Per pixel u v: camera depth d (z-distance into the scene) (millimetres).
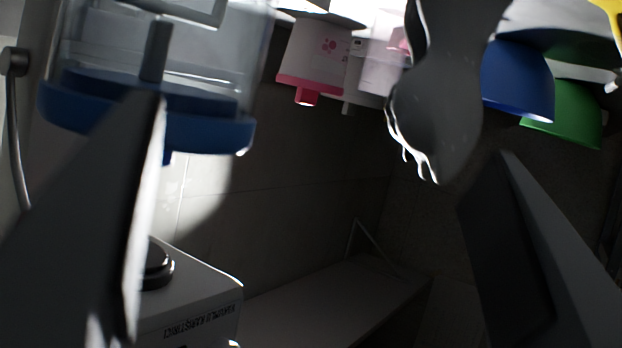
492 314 74
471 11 154
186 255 509
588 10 259
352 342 946
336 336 958
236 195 901
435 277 1555
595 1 219
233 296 471
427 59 163
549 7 285
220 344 453
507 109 507
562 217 73
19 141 401
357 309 1113
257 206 973
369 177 1450
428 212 1564
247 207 944
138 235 58
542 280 65
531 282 66
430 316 1565
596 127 529
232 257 945
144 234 66
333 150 1195
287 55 680
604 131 1105
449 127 152
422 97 156
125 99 66
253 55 798
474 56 159
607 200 1294
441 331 1547
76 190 51
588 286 62
